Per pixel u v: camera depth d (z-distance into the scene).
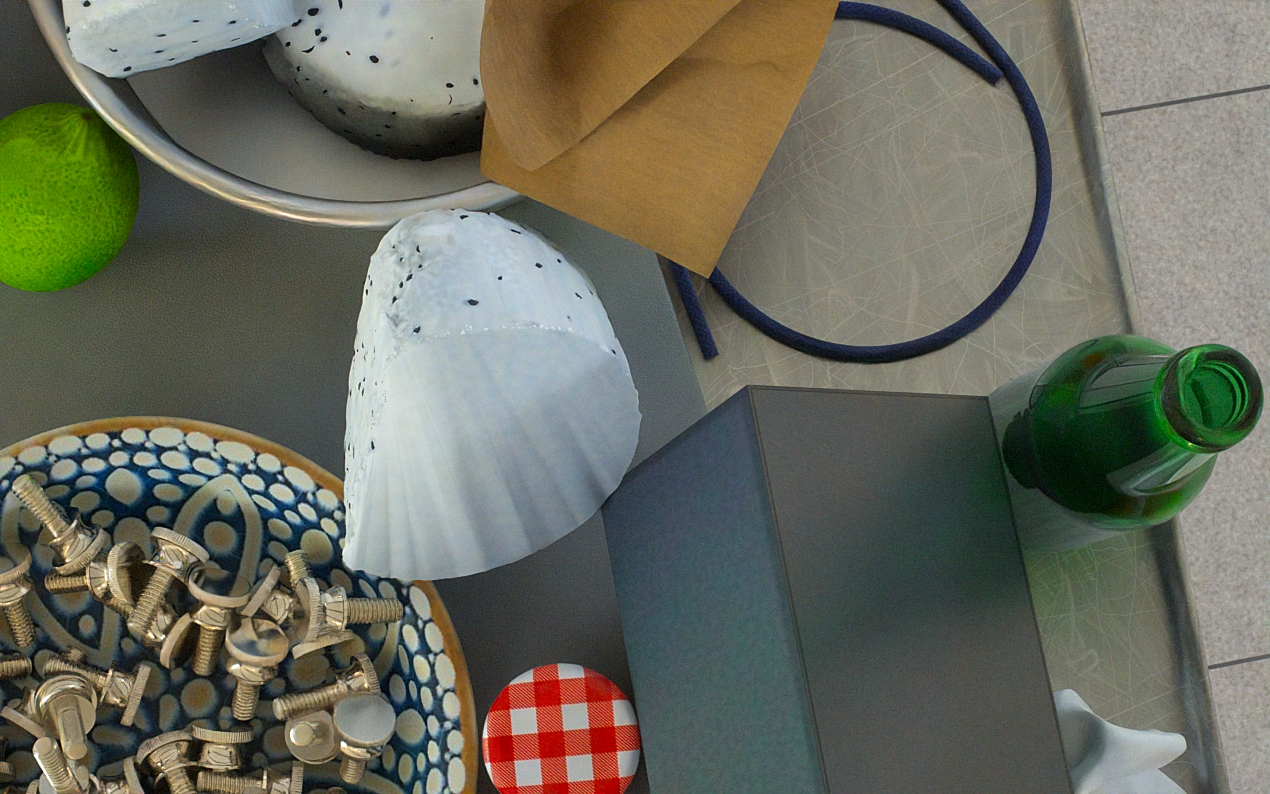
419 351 0.865
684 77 0.908
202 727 0.945
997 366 0.987
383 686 0.958
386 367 0.866
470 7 0.934
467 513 0.918
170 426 0.946
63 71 0.988
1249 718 1.831
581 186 0.905
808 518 0.865
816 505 0.869
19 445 0.945
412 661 0.945
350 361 0.979
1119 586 0.980
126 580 0.943
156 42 0.889
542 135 0.900
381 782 0.957
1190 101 1.870
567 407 0.898
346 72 0.932
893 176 0.993
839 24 0.998
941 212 0.992
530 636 0.971
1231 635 1.836
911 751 0.853
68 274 0.944
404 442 0.889
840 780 0.837
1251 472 1.846
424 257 0.882
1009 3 1.000
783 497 0.864
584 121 0.904
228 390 0.978
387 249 0.895
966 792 0.857
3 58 0.988
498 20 0.896
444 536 0.922
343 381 0.979
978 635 0.880
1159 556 0.980
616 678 0.970
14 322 0.979
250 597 0.951
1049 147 0.995
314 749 0.948
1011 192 0.993
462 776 0.936
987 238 0.991
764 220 0.991
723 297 0.985
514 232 0.901
